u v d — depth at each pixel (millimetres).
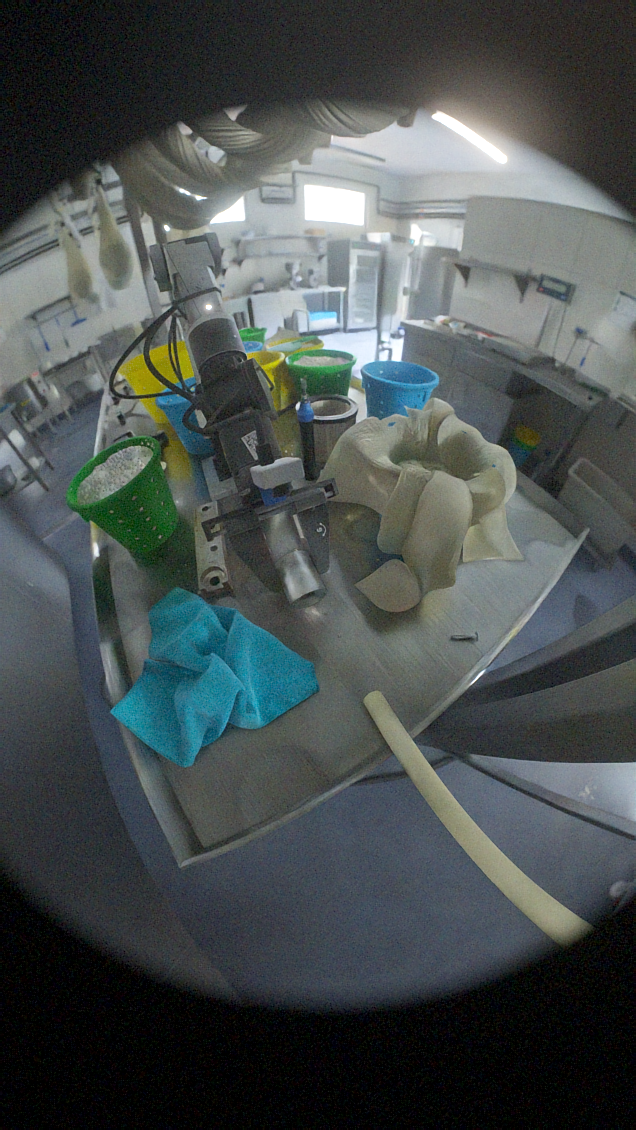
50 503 1826
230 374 235
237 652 321
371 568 435
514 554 444
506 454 348
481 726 277
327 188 2309
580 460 1334
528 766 825
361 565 439
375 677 339
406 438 420
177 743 280
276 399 712
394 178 2316
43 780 436
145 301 2617
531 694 242
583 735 135
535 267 922
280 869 655
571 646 249
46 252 1229
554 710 175
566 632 1159
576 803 252
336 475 418
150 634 372
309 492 289
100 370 2948
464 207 2131
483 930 414
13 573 757
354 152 1531
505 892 103
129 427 782
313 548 293
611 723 110
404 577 378
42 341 2052
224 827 228
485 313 1421
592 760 129
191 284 209
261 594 412
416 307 2148
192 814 233
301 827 762
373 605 399
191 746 265
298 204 2367
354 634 375
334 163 1891
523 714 217
